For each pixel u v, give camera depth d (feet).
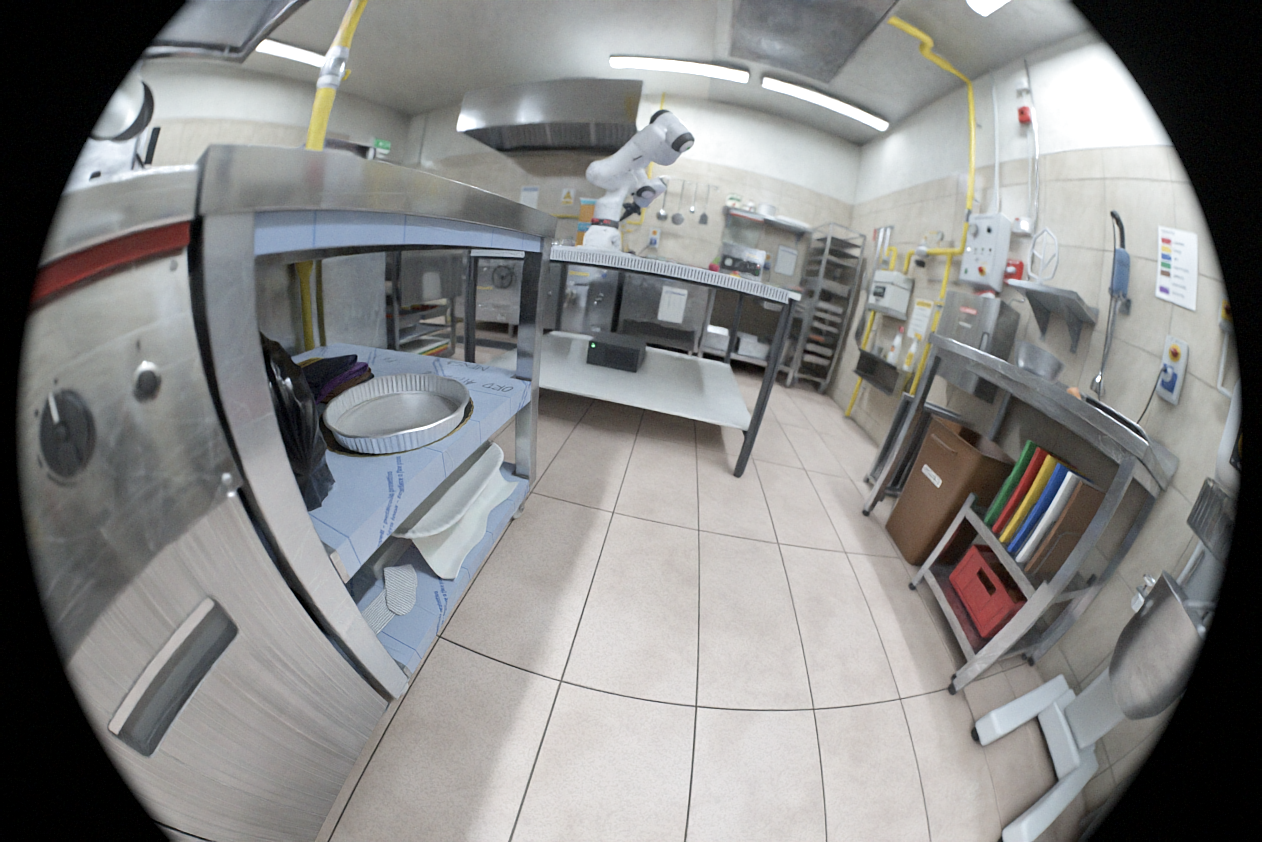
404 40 4.019
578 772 1.444
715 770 1.510
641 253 11.333
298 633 0.801
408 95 7.391
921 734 1.444
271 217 0.487
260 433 0.631
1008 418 3.272
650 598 2.875
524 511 3.641
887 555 3.643
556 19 4.462
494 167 10.409
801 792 1.280
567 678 2.071
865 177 8.049
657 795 1.345
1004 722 0.979
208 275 0.344
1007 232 2.833
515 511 3.382
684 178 9.912
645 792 1.361
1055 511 1.379
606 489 4.262
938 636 2.377
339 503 1.206
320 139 1.883
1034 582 1.394
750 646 2.480
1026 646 1.555
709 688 2.113
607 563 3.185
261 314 2.260
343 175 0.644
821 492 4.914
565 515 3.708
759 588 3.098
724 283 3.774
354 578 1.844
